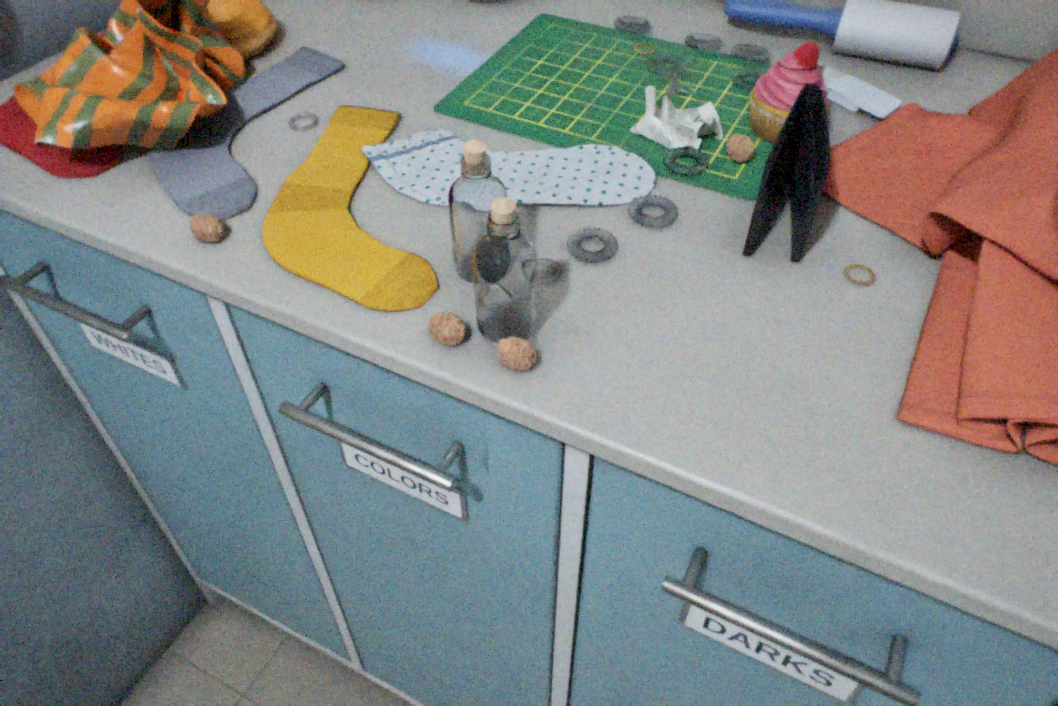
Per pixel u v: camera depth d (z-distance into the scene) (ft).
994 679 1.581
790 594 1.724
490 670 2.979
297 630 3.954
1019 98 2.028
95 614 3.717
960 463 1.499
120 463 3.491
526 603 2.423
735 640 1.950
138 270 2.192
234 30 2.500
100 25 2.748
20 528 3.170
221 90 2.458
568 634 2.421
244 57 2.566
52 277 2.503
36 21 2.554
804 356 1.688
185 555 4.043
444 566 2.539
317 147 2.213
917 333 1.732
